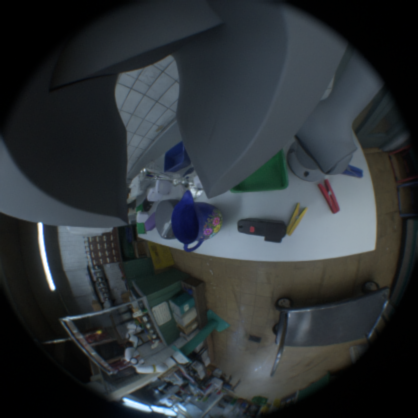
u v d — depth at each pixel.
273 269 0.867
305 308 0.406
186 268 1.652
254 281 0.973
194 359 0.848
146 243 2.169
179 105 0.054
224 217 0.305
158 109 0.281
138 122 0.315
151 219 0.519
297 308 0.453
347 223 0.107
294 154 0.173
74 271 1.085
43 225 0.680
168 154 0.437
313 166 0.136
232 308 1.089
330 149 0.067
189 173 0.366
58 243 0.942
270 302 0.811
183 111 0.051
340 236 0.116
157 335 0.845
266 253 0.227
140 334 0.942
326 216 0.143
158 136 0.430
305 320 0.356
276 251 0.212
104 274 1.654
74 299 0.806
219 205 0.316
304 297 0.590
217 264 1.288
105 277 1.648
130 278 1.899
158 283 1.305
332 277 0.452
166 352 0.700
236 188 0.262
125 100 0.200
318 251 0.148
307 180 0.167
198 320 1.183
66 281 0.836
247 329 0.887
